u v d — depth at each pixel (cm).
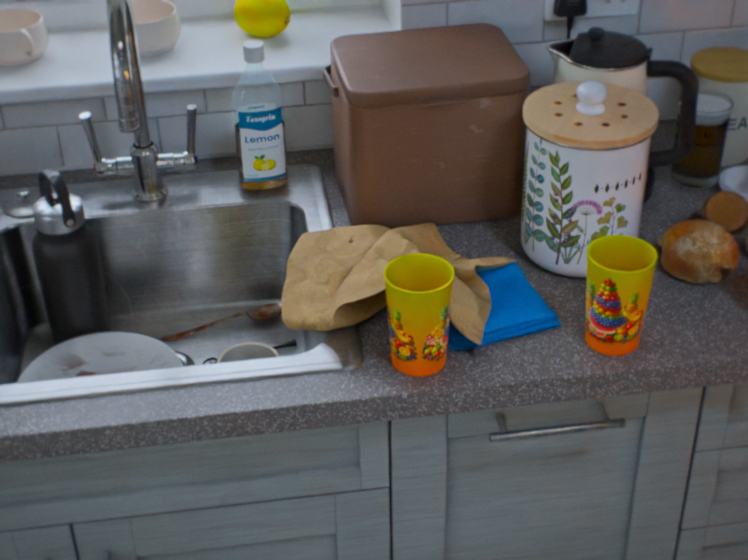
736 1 186.8
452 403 142.4
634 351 146.5
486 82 159.6
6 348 168.5
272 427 140.5
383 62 165.2
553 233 155.7
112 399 140.8
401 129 161.1
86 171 185.7
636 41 168.0
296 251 161.2
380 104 158.4
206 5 194.7
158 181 176.8
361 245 161.0
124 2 149.6
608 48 165.6
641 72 165.3
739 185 177.3
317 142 190.0
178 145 186.9
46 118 181.3
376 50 168.6
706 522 166.4
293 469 151.1
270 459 149.6
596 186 150.2
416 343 140.2
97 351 171.4
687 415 154.5
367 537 158.6
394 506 156.1
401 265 142.1
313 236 163.5
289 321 154.8
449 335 147.6
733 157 182.5
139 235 177.0
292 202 176.6
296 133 188.6
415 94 158.5
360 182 165.2
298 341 177.4
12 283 175.4
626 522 165.3
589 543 166.6
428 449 151.4
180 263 180.3
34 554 151.8
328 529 156.7
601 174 149.3
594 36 165.7
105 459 145.8
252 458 149.1
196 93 182.5
